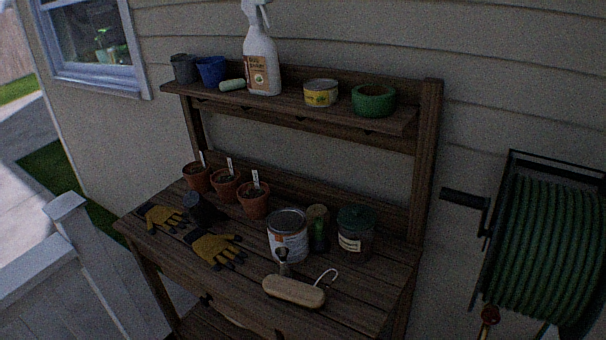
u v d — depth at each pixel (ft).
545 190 1.910
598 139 2.130
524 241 1.797
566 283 1.665
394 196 3.451
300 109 2.838
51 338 5.633
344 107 2.784
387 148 3.009
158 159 5.878
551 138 2.339
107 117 6.342
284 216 3.189
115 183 7.666
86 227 3.388
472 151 2.780
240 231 3.661
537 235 1.771
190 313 5.222
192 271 3.232
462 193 2.088
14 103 19.660
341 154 3.606
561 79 2.119
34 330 5.773
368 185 3.577
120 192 7.767
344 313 2.715
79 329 3.610
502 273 1.869
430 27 2.490
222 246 3.412
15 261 3.087
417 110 2.637
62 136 8.479
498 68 2.351
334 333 2.571
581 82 2.044
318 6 2.933
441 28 2.446
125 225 3.890
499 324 3.436
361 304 2.771
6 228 8.588
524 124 2.422
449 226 3.253
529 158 2.499
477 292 1.898
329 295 2.881
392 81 2.718
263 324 2.900
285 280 2.890
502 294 1.954
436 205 3.218
